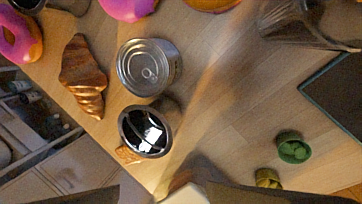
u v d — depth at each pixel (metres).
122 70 0.211
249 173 0.270
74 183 1.041
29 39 0.274
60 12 0.227
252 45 0.204
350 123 0.194
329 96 0.190
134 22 0.239
